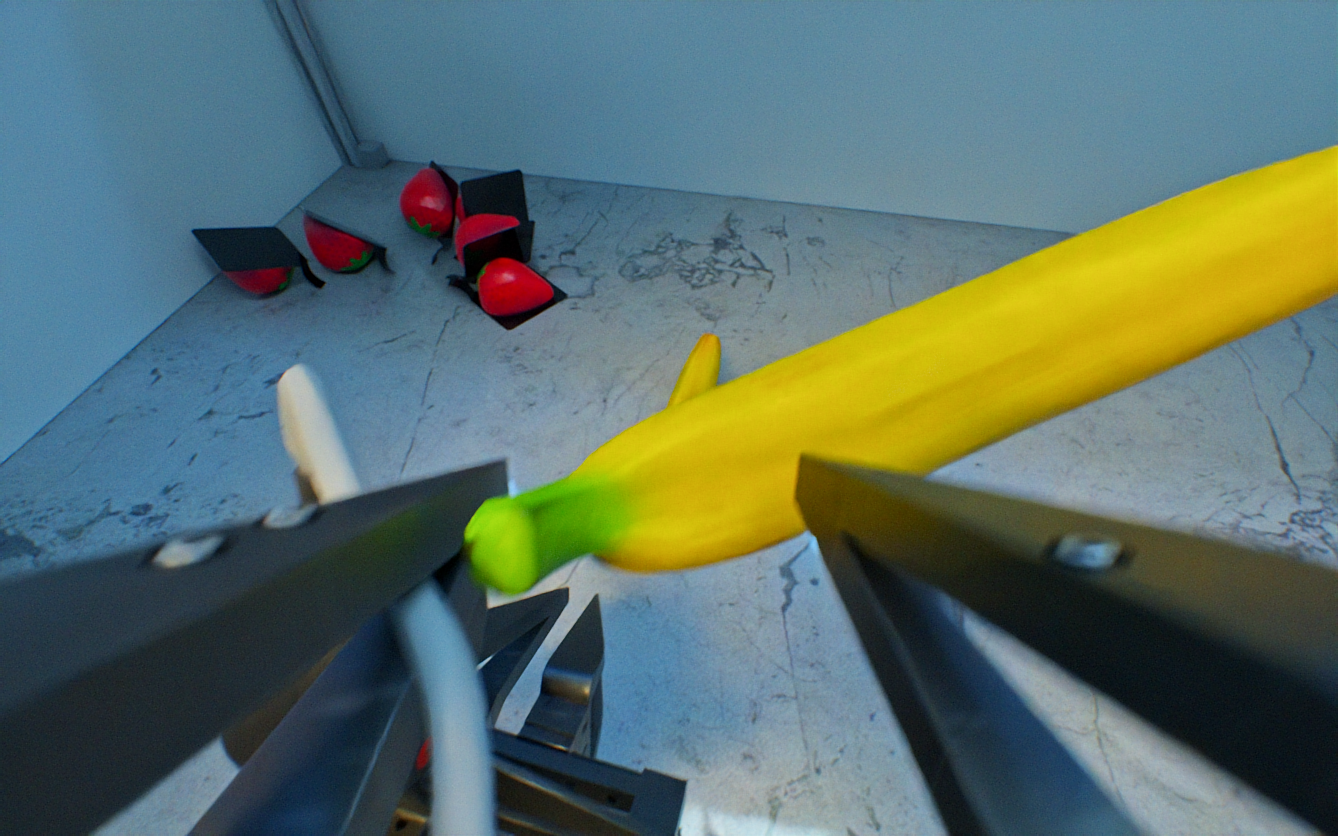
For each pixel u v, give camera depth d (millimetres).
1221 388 527
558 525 76
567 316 596
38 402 501
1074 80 566
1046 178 641
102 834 324
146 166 555
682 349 564
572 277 636
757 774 340
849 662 379
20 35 452
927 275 634
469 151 768
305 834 54
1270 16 500
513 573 69
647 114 680
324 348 568
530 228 592
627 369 548
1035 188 652
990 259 652
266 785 57
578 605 404
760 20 582
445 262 655
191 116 588
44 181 481
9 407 482
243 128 645
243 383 540
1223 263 108
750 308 602
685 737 352
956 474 471
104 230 529
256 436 500
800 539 435
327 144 764
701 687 370
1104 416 508
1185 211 114
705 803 331
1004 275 126
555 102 692
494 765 166
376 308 606
